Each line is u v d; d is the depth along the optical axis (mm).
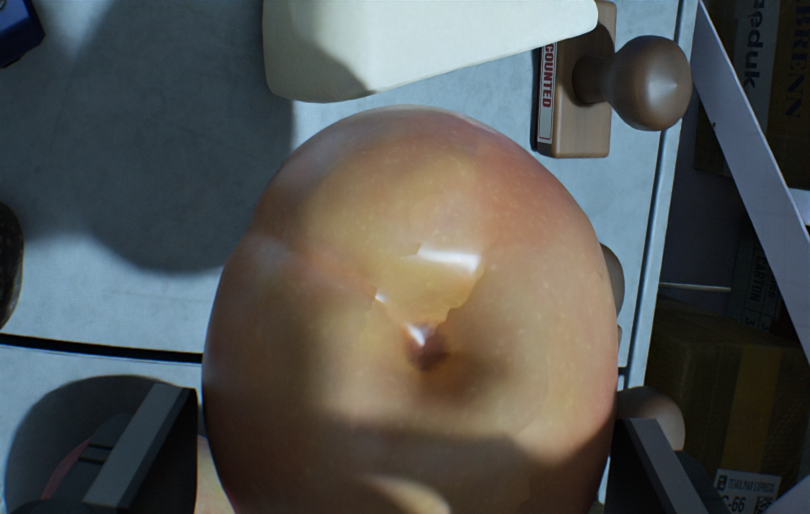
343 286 117
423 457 107
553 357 119
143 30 259
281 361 110
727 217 765
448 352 123
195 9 269
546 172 146
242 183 280
